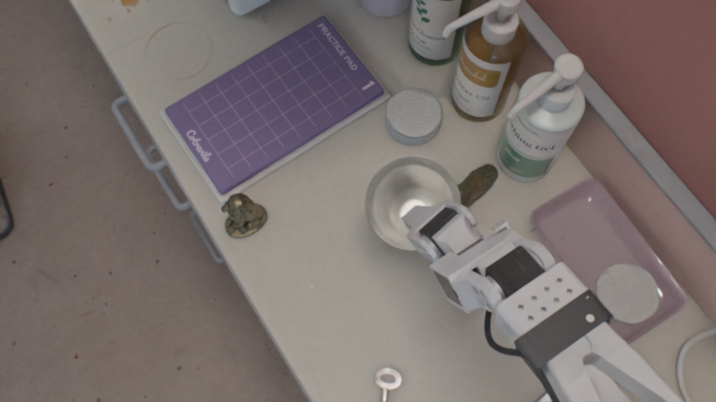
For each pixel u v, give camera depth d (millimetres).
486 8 603
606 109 665
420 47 765
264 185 742
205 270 1592
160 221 1633
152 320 1554
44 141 1703
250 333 1544
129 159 1686
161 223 1631
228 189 727
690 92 570
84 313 1559
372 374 675
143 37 804
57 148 1696
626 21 593
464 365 678
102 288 1578
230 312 1560
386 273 709
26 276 1588
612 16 605
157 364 1521
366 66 785
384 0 780
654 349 683
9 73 1767
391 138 760
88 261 1600
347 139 760
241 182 732
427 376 674
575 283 449
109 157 1688
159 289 1577
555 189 740
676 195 635
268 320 693
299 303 698
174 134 757
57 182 1666
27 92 1749
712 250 623
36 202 1649
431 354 681
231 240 721
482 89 699
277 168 745
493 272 466
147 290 1577
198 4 819
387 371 671
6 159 1686
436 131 749
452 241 526
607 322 455
